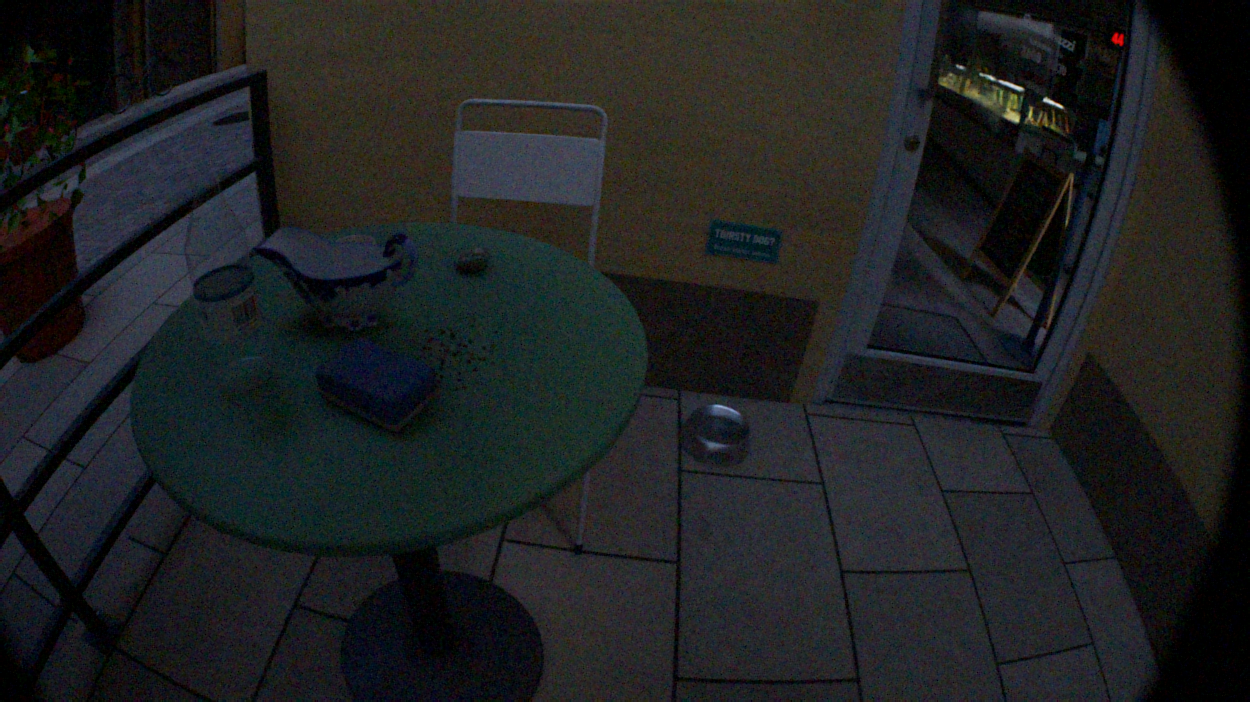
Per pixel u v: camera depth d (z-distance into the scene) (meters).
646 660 1.080
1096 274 1.416
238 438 0.469
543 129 1.444
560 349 0.625
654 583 1.243
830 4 1.172
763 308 1.644
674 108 1.379
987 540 1.336
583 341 0.641
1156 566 1.008
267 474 0.440
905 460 1.611
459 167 1.324
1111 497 1.318
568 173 1.318
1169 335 1.120
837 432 1.706
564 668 1.054
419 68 1.376
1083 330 1.528
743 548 1.334
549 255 0.809
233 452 0.454
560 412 0.542
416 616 0.911
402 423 0.503
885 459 1.612
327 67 1.381
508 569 1.246
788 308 1.634
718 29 1.254
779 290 1.614
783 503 1.460
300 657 0.983
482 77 1.380
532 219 1.584
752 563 1.297
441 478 0.462
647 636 1.128
